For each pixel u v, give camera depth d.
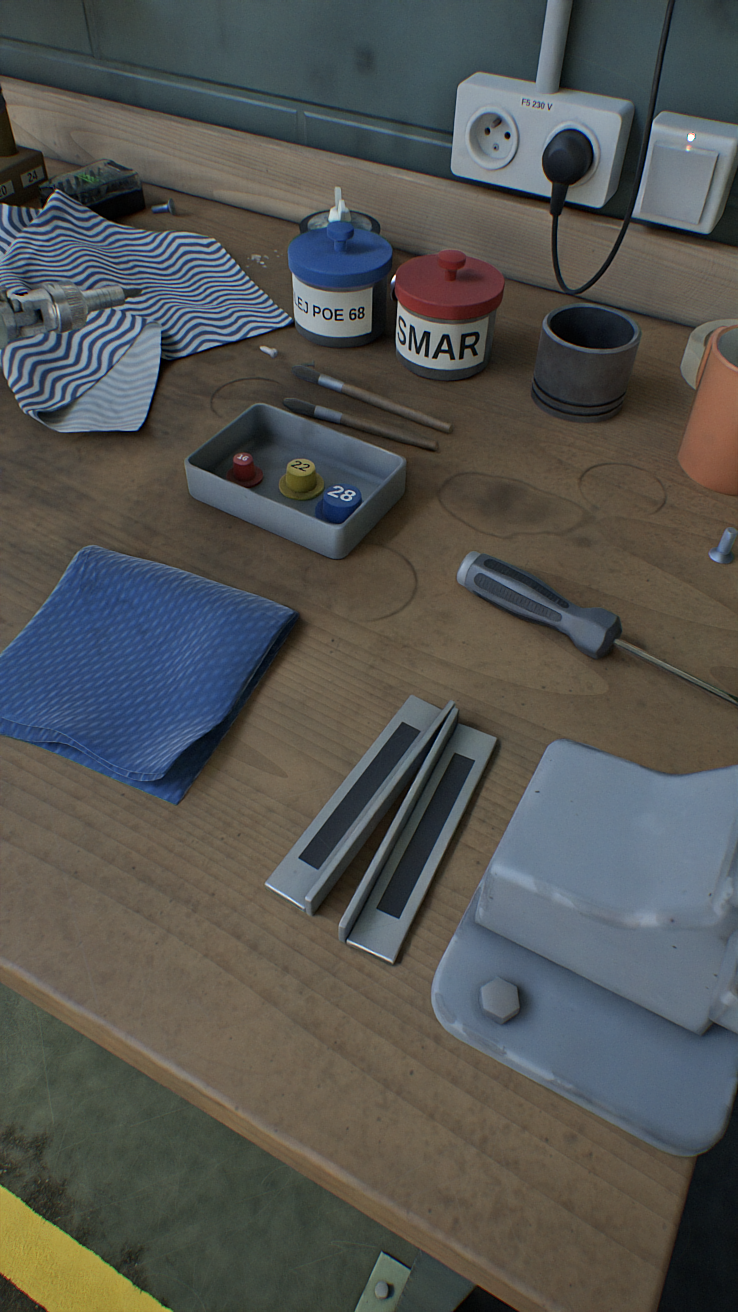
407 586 0.571
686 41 0.681
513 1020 0.378
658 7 0.675
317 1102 0.368
